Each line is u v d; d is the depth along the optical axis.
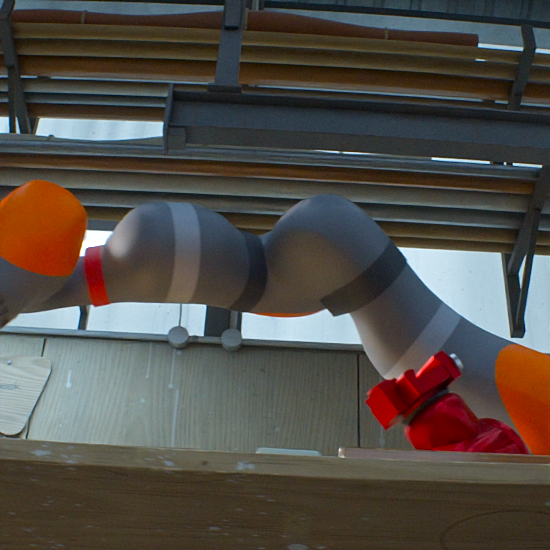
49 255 1.242
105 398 3.479
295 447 3.417
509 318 3.838
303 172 3.546
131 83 4.027
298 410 3.500
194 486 0.706
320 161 3.491
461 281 4.156
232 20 3.123
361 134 2.893
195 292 1.336
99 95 4.073
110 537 0.788
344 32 3.933
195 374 3.557
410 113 3.008
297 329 3.972
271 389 3.541
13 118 3.941
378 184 3.582
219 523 0.758
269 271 1.413
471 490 0.703
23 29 3.774
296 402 3.517
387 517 0.742
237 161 3.539
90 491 0.718
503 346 1.387
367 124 2.967
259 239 1.437
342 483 0.696
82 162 3.518
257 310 1.438
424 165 3.502
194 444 3.400
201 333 3.934
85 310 3.733
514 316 3.807
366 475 0.693
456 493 0.707
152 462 0.689
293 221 1.365
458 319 1.407
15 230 1.225
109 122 4.552
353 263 1.344
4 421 3.387
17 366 3.515
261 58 3.887
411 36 3.947
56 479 0.704
